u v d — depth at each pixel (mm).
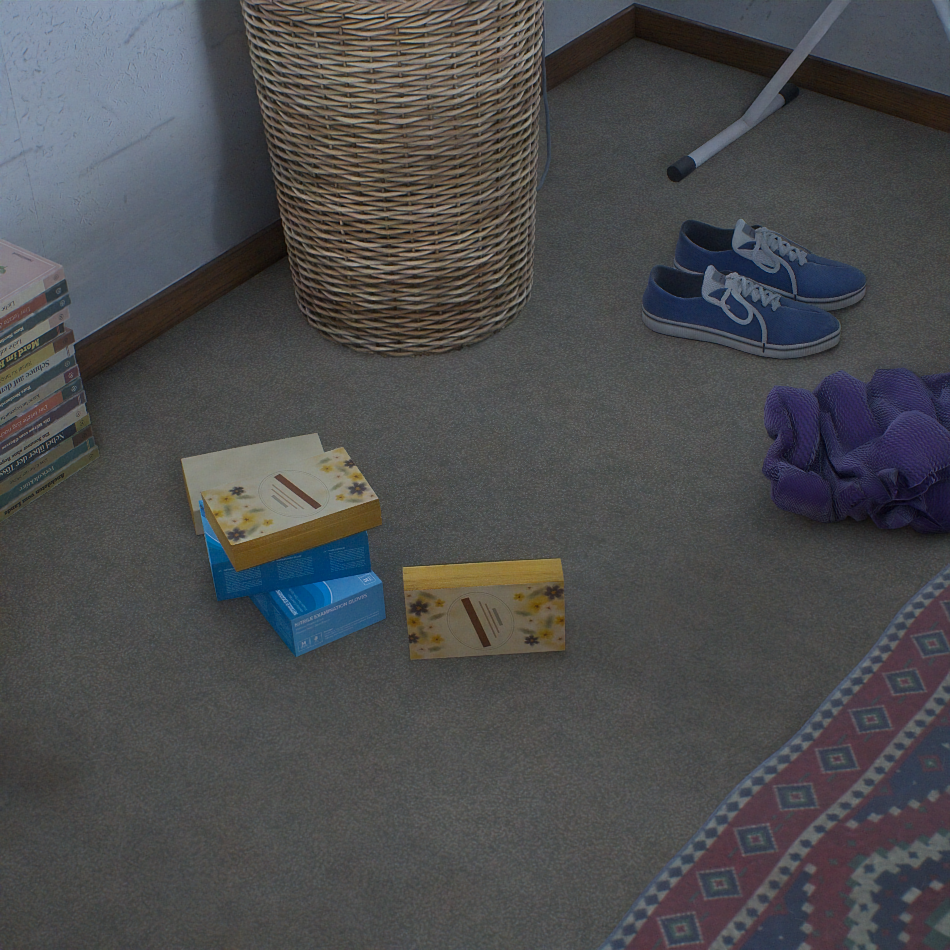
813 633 2185
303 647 2190
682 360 2615
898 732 2047
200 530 2366
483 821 1987
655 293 2628
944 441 2296
